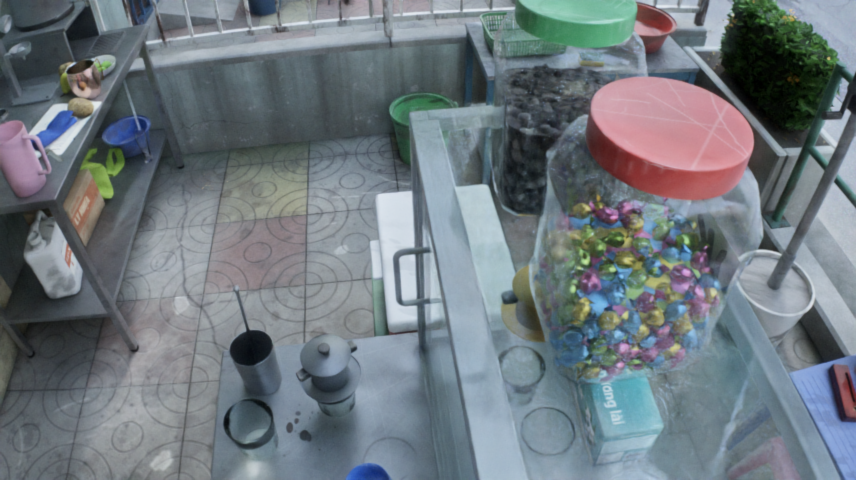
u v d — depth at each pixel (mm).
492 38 2269
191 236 2467
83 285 1976
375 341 1053
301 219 2531
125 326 1959
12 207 1506
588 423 640
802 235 1716
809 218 1668
